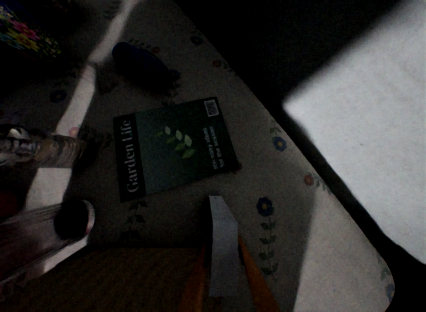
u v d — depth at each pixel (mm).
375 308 172
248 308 158
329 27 149
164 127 209
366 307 172
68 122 200
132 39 262
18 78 213
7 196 154
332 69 170
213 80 254
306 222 196
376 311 171
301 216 198
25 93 206
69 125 200
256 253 177
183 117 217
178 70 251
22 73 216
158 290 107
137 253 153
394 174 171
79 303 92
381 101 145
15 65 219
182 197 187
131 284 111
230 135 224
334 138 221
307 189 211
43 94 209
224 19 286
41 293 97
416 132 134
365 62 140
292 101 255
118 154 190
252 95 259
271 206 197
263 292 56
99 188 180
